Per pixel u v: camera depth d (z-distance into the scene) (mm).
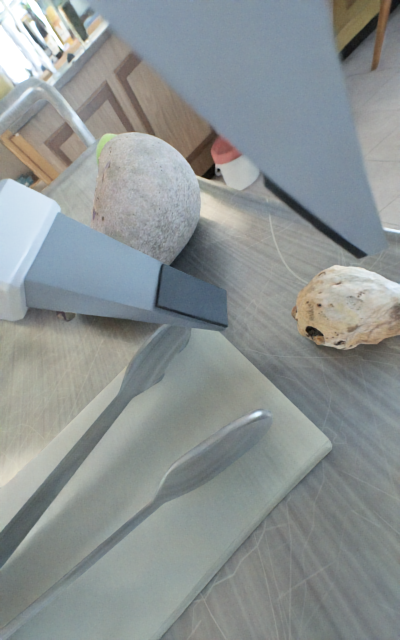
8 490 143
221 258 166
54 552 113
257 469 90
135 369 117
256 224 166
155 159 139
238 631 79
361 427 87
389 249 111
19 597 112
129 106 1405
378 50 1514
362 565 74
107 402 139
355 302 78
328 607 74
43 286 58
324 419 92
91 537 109
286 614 76
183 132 1613
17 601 111
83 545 109
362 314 77
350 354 99
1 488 147
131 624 89
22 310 65
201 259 177
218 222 190
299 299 93
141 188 133
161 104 1476
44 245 61
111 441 126
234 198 188
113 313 72
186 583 86
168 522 97
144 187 134
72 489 124
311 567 78
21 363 218
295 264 133
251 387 105
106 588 97
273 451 91
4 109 438
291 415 93
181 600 85
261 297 133
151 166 137
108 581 98
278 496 85
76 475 127
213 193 211
